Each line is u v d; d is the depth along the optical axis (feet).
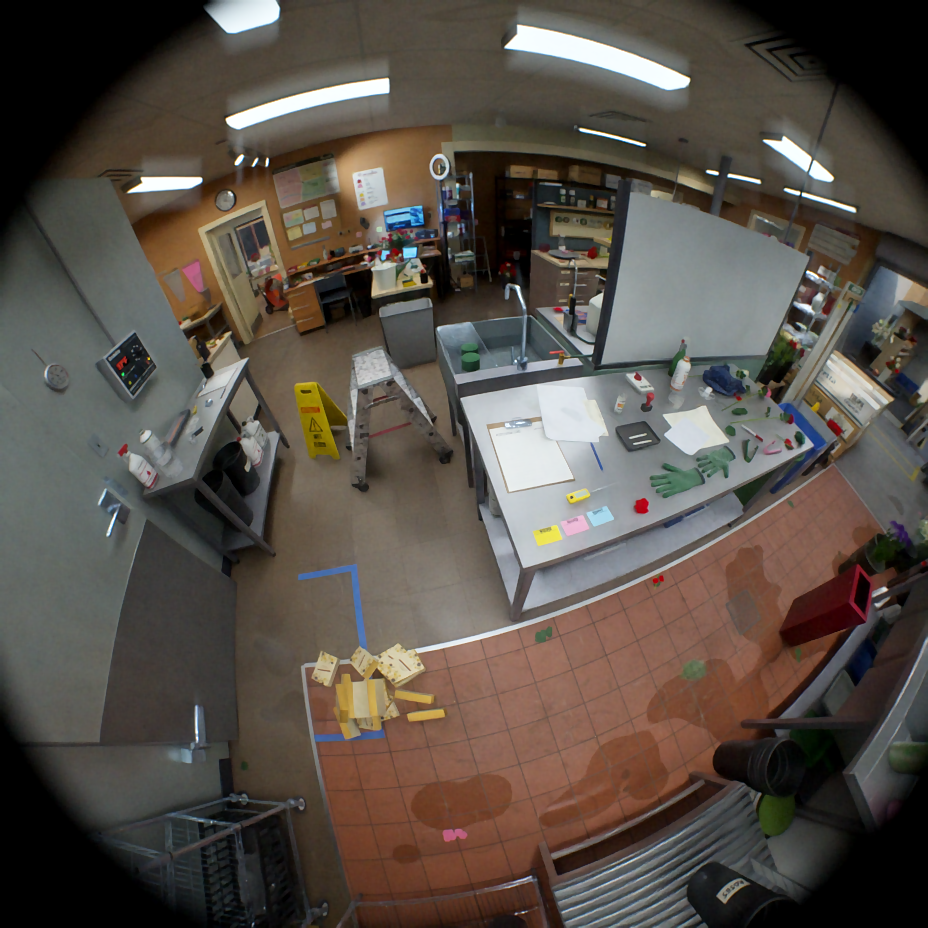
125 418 3.147
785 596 4.575
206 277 9.820
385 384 5.382
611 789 3.029
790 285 3.758
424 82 3.900
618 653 4.561
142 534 3.054
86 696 1.302
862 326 10.365
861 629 3.068
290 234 10.182
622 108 4.907
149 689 2.189
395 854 2.426
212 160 4.752
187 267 8.918
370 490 6.965
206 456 4.140
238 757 3.131
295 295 11.071
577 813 2.837
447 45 2.411
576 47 2.155
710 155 7.080
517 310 12.763
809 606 3.698
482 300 13.645
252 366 11.532
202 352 5.930
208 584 4.409
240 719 3.619
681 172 10.645
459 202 12.811
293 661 4.522
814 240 8.605
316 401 6.646
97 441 2.517
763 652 3.973
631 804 2.791
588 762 3.402
